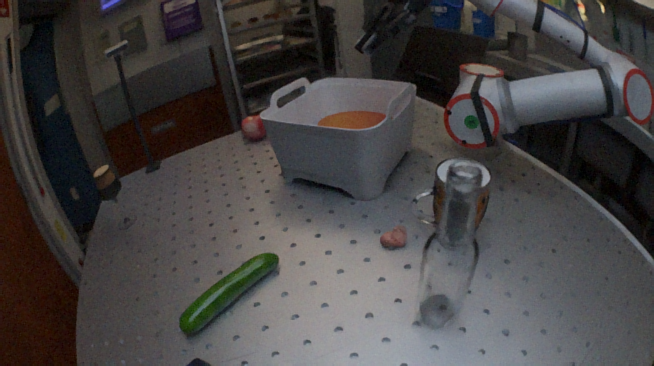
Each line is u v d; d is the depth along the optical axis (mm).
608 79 316
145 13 1508
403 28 451
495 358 313
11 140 490
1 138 413
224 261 549
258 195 716
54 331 508
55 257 776
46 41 1046
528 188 594
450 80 1432
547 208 529
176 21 1582
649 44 436
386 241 521
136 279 516
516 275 421
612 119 648
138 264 556
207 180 809
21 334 265
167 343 391
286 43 1673
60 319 605
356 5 2157
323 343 391
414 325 405
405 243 532
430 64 1563
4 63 332
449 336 365
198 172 856
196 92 1885
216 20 1720
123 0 1278
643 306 210
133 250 593
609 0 584
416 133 870
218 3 1249
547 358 274
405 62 1743
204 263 548
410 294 441
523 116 479
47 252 713
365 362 356
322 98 864
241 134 1037
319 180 680
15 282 365
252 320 434
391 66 2182
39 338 369
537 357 284
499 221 532
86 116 1559
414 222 573
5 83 377
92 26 1304
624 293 275
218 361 369
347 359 364
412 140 838
